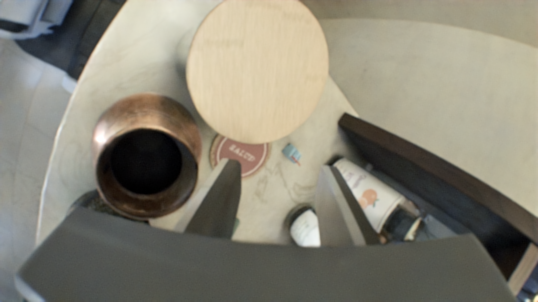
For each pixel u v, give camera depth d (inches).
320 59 5.83
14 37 8.57
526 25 8.64
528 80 9.94
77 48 22.84
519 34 10.21
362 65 26.64
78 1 19.90
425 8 19.29
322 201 3.40
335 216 2.58
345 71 28.42
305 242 14.27
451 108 16.12
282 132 6.29
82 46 23.11
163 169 9.41
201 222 2.04
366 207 12.43
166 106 6.86
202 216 2.14
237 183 3.49
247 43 4.66
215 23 4.11
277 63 5.25
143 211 6.74
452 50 17.53
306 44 5.40
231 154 11.52
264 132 5.98
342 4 30.52
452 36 17.89
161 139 9.17
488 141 12.47
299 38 5.22
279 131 6.22
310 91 6.15
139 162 8.88
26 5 7.46
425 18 20.75
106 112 6.02
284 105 5.92
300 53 5.44
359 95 25.05
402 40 23.28
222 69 4.66
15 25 7.47
